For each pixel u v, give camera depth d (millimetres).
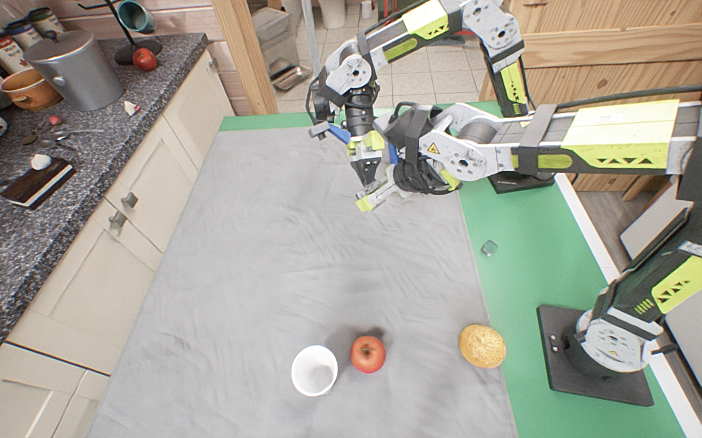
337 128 629
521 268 667
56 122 859
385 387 554
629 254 1361
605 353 485
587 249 680
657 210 1220
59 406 655
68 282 675
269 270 716
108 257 782
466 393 538
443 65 2601
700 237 294
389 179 534
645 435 485
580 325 510
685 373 1166
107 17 1201
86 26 1232
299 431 526
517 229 725
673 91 288
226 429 537
